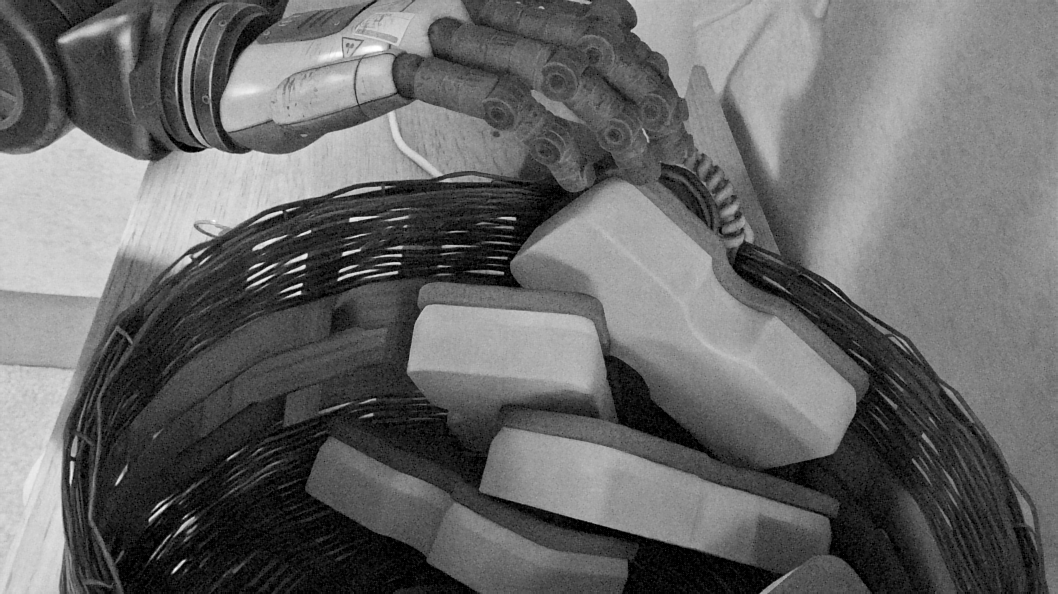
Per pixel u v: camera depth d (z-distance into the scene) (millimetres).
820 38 858
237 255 438
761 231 852
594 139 895
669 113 424
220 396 496
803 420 452
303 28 444
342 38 428
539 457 433
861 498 504
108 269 1630
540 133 399
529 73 408
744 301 463
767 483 460
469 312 441
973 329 617
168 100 452
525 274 482
